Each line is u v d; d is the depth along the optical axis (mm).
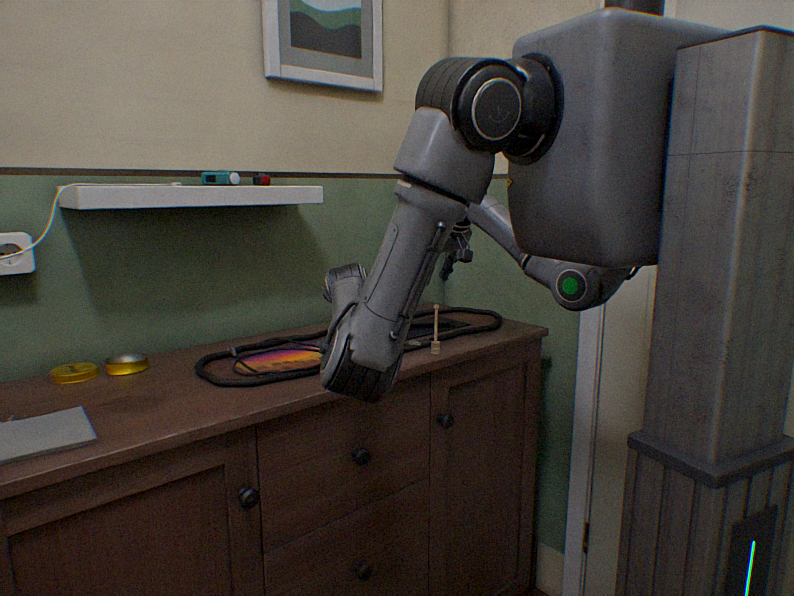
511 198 711
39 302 1084
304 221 1450
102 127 1112
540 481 1647
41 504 738
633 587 672
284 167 1390
